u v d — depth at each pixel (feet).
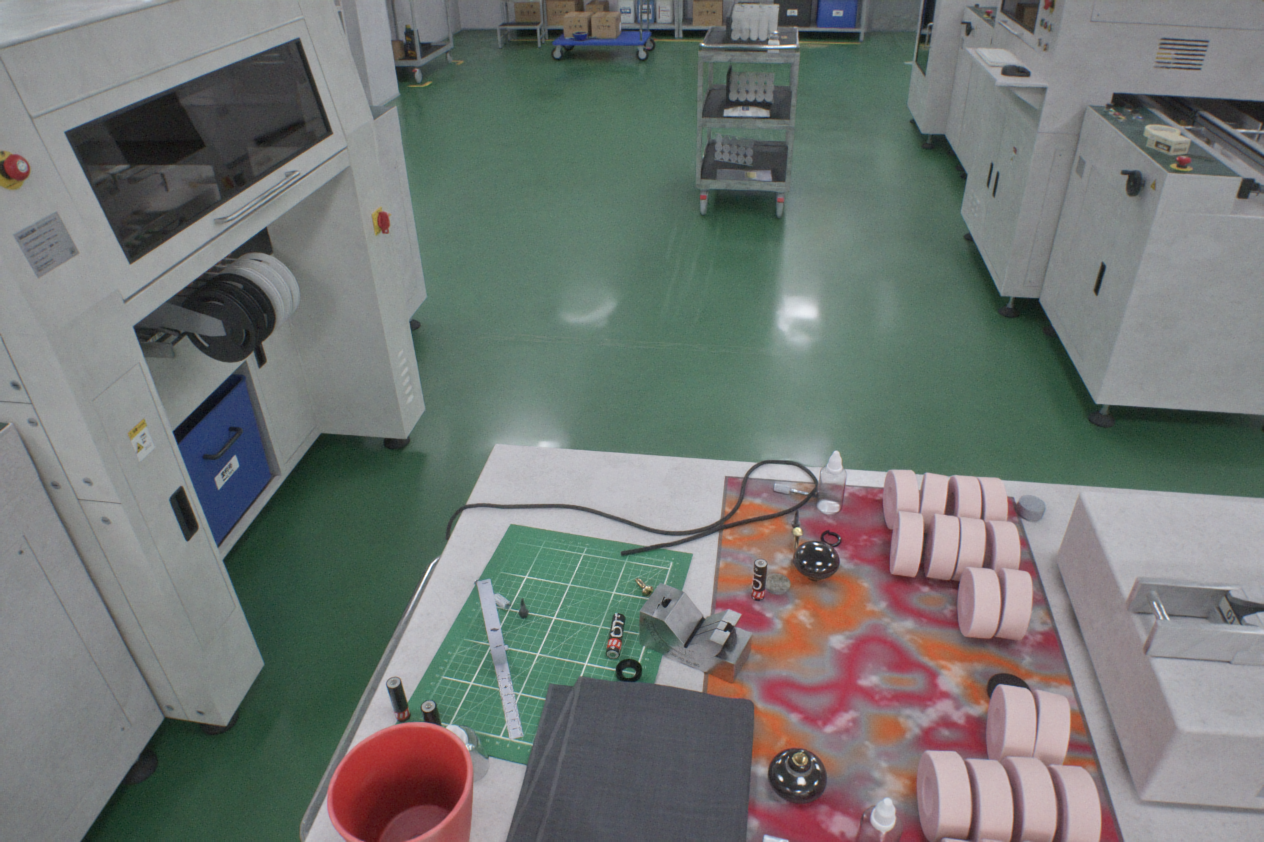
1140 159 8.392
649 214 15.314
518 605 2.944
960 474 8.828
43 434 4.649
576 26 26.898
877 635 2.802
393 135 10.343
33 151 4.221
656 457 3.660
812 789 2.256
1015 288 11.411
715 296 12.451
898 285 12.661
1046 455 9.067
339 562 7.913
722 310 12.070
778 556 3.130
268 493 8.212
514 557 3.146
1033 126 10.428
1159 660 2.238
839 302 12.217
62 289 4.353
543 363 10.924
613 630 2.781
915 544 2.889
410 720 2.552
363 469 9.115
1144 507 2.769
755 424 9.676
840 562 3.096
